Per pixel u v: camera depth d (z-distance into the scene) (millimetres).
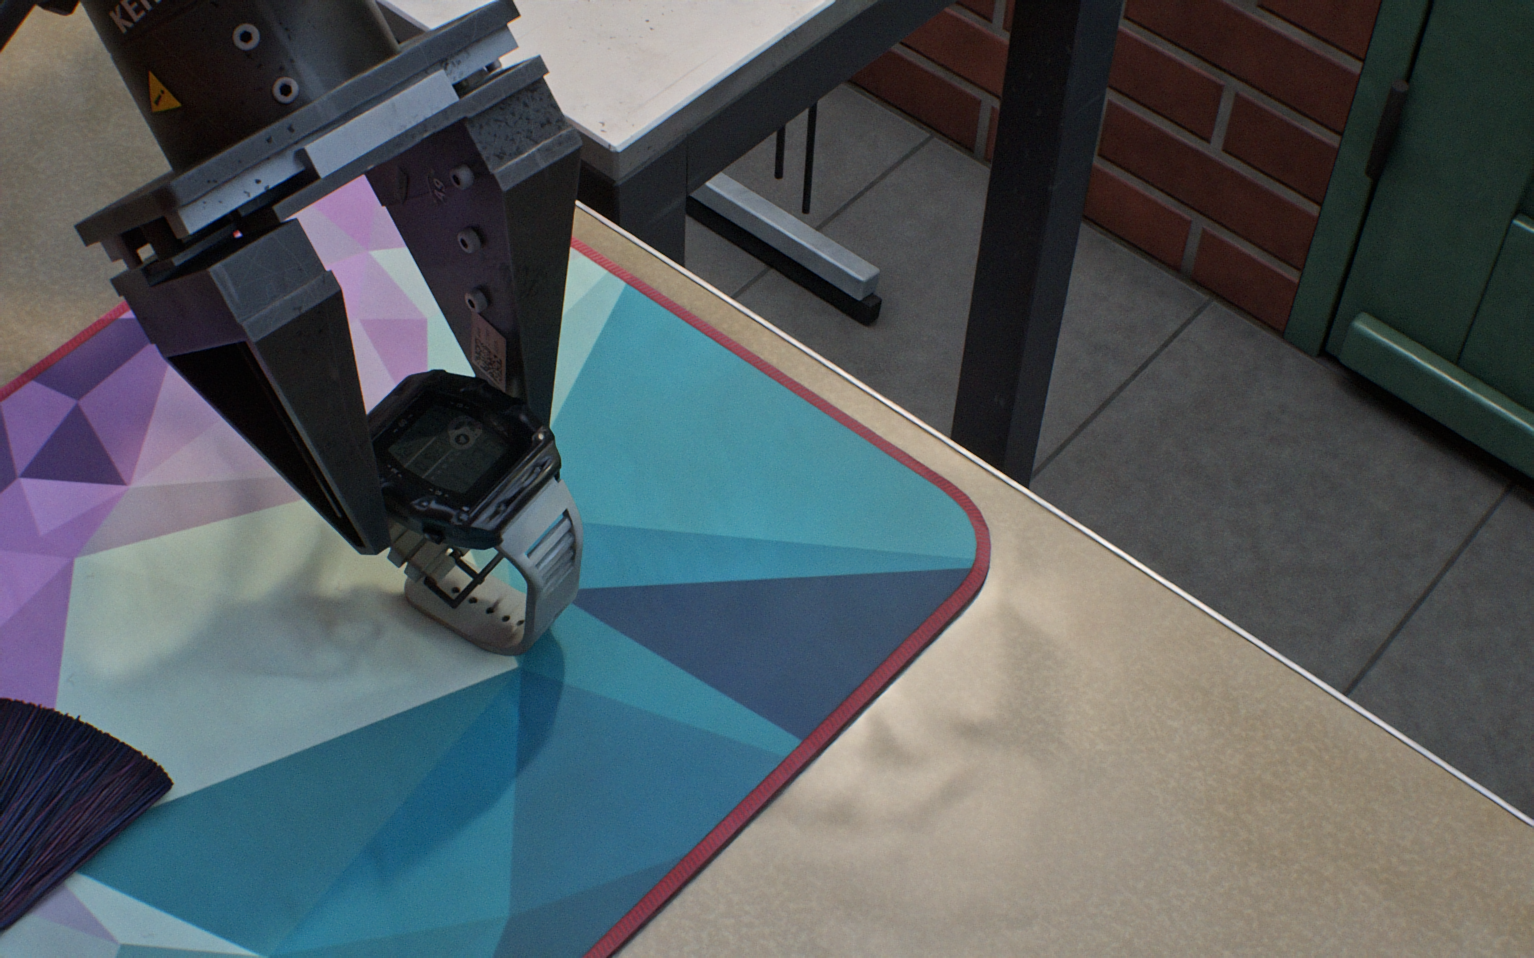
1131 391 1828
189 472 649
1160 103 1805
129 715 595
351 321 689
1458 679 1656
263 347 496
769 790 588
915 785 594
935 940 565
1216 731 608
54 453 651
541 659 612
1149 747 604
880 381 1824
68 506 639
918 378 1828
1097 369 1842
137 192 527
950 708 610
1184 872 580
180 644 610
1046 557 644
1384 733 609
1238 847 585
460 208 548
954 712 609
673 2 823
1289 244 1801
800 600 628
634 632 619
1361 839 587
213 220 492
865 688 610
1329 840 587
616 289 701
